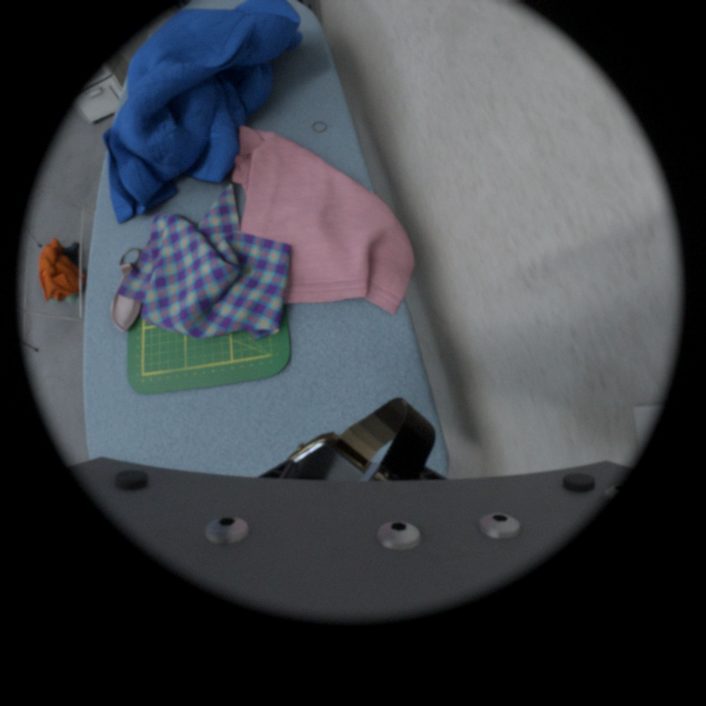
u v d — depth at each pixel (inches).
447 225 12.37
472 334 12.13
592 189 5.13
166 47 10.80
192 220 13.51
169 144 11.46
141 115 10.47
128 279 12.26
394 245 12.72
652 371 4.38
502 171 7.87
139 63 11.13
